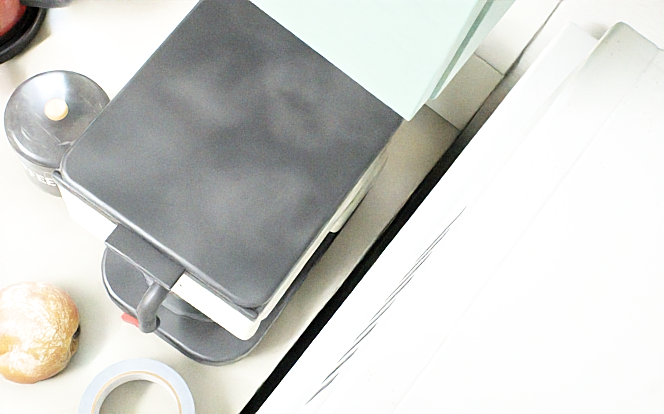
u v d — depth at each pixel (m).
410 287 0.428
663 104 0.458
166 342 0.985
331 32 0.423
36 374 0.920
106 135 0.697
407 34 0.385
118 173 0.690
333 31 0.421
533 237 0.428
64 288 0.986
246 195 0.700
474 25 0.384
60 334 0.925
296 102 0.727
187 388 0.930
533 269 0.423
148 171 0.694
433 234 0.674
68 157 0.688
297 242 0.695
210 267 0.680
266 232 0.694
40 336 0.911
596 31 0.825
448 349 0.407
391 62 0.410
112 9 1.085
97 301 0.987
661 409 0.413
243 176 0.704
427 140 1.095
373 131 0.729
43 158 0.913
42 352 0.913
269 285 0.683
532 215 0.431
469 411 0.401
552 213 0.432
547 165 0.439
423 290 0.413
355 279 1.823
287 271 0.689
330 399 0.395
